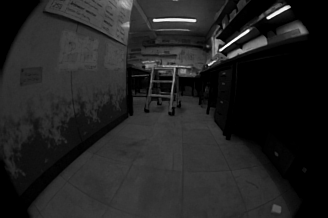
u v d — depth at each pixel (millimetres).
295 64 174
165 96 1661
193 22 2597
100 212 274
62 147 459
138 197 403
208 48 3132
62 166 429
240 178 459
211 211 307
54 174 341
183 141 937
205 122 1400
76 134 603
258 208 216
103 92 914
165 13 2202
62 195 261
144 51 4259
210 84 1617
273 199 205
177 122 1388
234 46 1478
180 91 4348
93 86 761
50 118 375
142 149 807
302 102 308
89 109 745
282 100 609
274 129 737
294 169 250
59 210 168
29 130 215
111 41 853
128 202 366
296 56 118
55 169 362
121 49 1084
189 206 355
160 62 4128
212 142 905
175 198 406
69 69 473
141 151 781
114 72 1049
